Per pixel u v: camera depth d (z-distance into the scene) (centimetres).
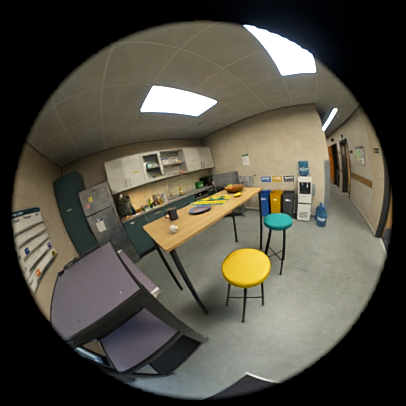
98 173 177.4
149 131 195.4
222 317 80.7
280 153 201.9
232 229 246.1
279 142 191.6
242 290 106.6
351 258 51.5
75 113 38.1
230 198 116.4
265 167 244.8
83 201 123.0
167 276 153.6
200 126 245.0
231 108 167.4
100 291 22.7
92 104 47.4
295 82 49.9
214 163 359.7
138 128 164.3
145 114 128.7
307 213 175.2
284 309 64.3
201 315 87.4
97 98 44.5
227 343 51.5
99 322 11.2
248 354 34.4
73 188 110.4
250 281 51.7
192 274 150.5
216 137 309.2
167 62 40.1
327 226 135.6
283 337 36.8
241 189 133.3
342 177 202.8
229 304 93.9
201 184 335.6
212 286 123.5
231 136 273.4
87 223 134.6
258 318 67.8
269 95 107.9
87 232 134.4
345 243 78.4
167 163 268.8
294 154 178.1
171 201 243.4
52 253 45.9
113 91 50.2
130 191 234.3
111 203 159.3
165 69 50.1
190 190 341.1
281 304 71.2
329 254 87.5
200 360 36.8
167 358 31.7
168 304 105.3
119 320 16.3
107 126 108.3
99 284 25.9
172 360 30.3
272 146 208.5
